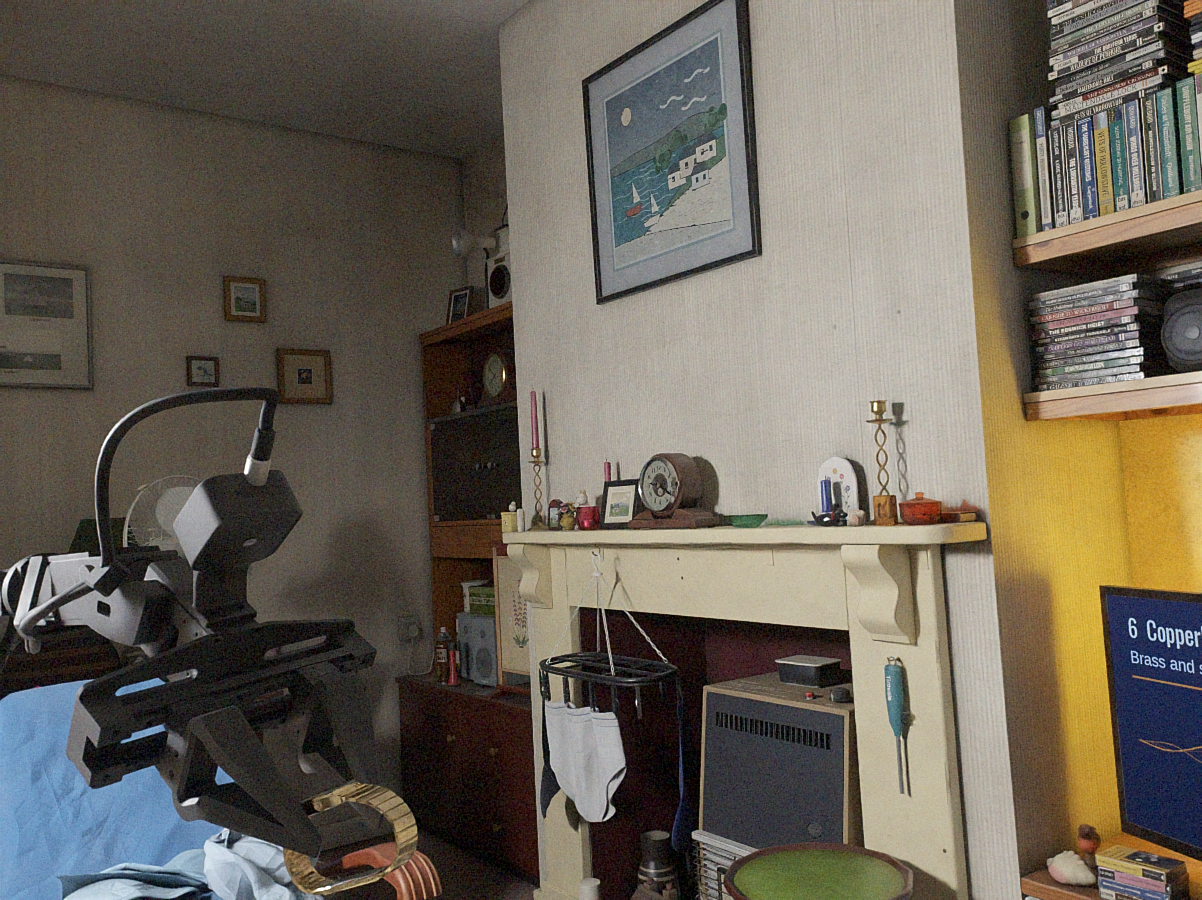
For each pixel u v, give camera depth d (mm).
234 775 457
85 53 3243
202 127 3723
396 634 4006
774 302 2237
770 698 2216
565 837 2852
